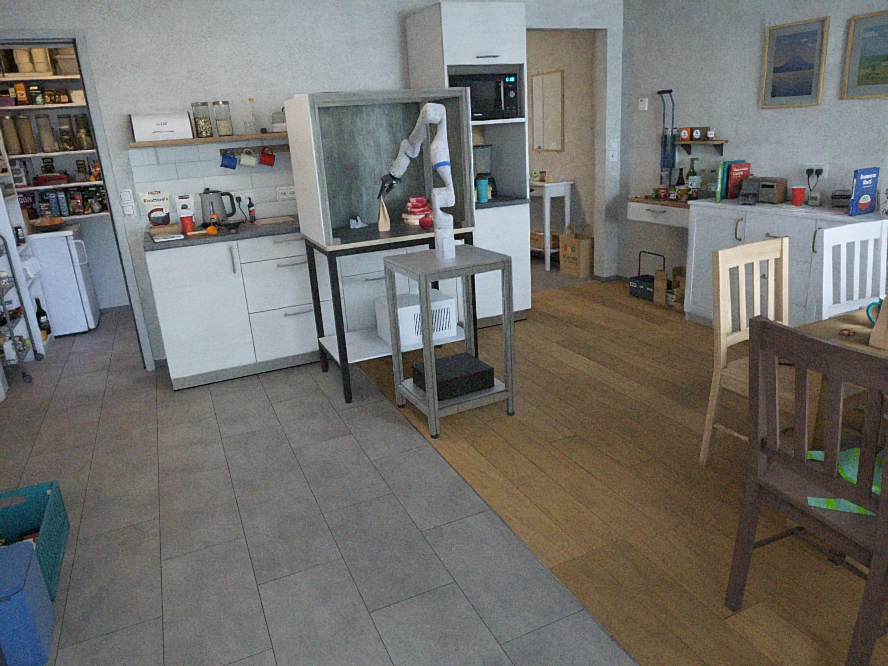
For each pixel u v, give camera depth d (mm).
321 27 4108
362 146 3711
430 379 2909
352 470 2774
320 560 2200
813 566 2011
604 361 3812
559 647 1771
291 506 2533
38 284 4811
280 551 2262
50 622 1932
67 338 4997
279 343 3905
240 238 3633
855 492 1437
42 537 2082
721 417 3026
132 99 3774
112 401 3696
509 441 2935
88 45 3613
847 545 1501
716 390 2488
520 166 4369
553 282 5721
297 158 3400
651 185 5063
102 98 3709
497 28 3960
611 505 2402
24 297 4388
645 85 4922
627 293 5218
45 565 2060
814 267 3459
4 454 3125
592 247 5785
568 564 2100
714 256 2372
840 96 3552
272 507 2535
